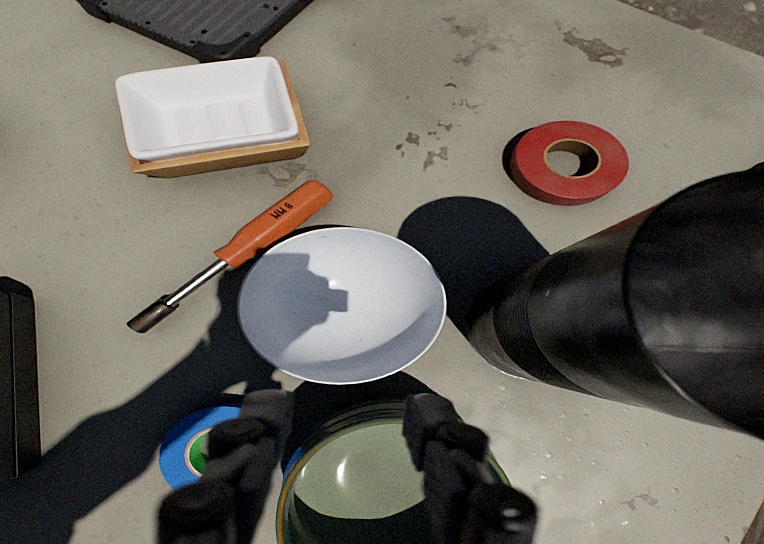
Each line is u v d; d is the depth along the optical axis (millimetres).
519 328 199
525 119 357
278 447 108
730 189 140
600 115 359
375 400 271
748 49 1426
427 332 261
